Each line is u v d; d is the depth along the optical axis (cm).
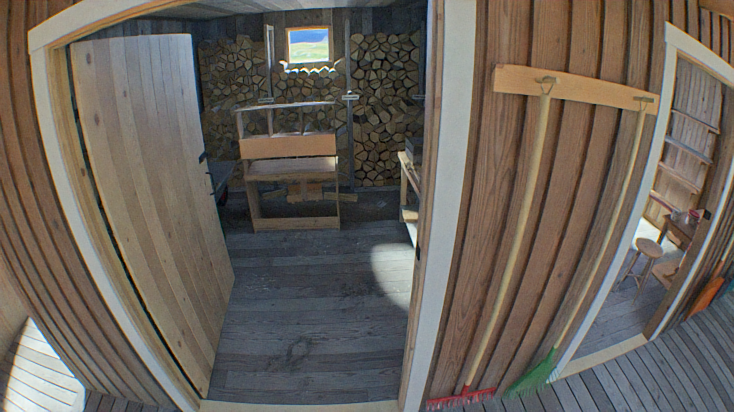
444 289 115.5
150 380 136.0
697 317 183.0
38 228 87.7
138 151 123.8
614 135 94.8
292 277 272.1
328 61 408.9
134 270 115.1
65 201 83.9
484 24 76.5
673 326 181.7
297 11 373.9
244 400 166.6
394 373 189.3
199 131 202.4
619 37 76.1
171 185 159.1
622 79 85.2
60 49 66.0
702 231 135.4
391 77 390.8
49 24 55.0
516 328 134.7
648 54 80.4
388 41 367.8
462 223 105.9
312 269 282.1
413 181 263.4
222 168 347.9
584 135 94.5
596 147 94.8
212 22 364.5
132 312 113.9
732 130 101.9
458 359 143.7
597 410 142.9
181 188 172.4
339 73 402.5
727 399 96.7
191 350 158.6
